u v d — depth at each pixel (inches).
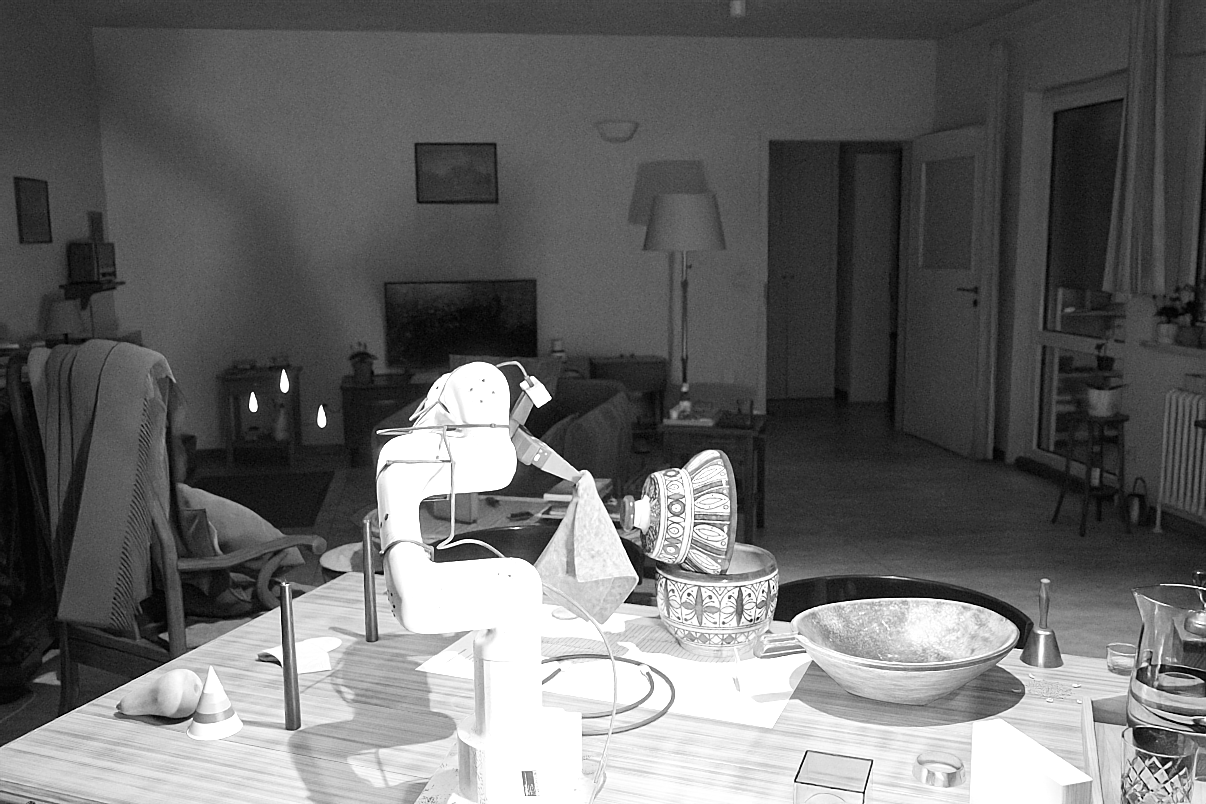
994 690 63.59
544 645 71.30
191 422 279.47
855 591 83.78
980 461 268.43
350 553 155.01
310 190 275.49
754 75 288.28
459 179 280.13
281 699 63.49
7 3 208.79
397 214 279.61
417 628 49.10
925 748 56.58
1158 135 196.16
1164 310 206.10
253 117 270.85
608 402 195.35
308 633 73.99
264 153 272.50
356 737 58.58
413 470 53.36
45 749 57.62
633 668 67.37
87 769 55.40
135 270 271.96
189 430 279.69
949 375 280.06
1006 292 263.31
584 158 284.73
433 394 63.76
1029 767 44.80
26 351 104.46
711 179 290.65
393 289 273.30
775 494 237.33
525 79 279.48
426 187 279.18
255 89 269.96
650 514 67.78
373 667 68.03
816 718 60.20
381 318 282.88
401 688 64.83
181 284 274.11
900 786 52.75
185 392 278.15
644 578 180.85
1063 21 236.02
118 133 266.67
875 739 57.64
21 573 147.56
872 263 356.42
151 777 54.50
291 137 272.91
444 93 276.95
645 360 281.98
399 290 273.56
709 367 298.25
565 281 288.74
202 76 267.66
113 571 97.30
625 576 69.27
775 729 58.93
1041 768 44.24
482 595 49.25
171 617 103.21
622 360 282.57
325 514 224.80
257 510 228.07
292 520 219.73
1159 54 194.39
